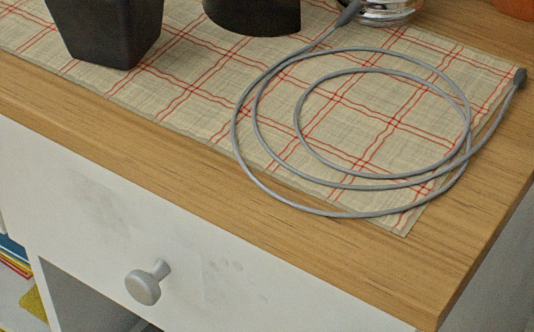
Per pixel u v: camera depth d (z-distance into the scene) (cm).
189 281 64.6
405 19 68.6
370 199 55.9
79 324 95.0
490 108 61.9
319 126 60.8
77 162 63.6
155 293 63.1
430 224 54.4
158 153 59.3
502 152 58.9
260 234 55.0
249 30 67.7
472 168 57.9
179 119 61.5
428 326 50.7
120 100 63.1
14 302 107.7
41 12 71.0
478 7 71.0
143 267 67.6
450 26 69.2
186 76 64.9
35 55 67.0
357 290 52.6
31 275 110.5
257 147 59.3
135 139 60.3
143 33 64.4
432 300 50.3
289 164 58.2
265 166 58.0
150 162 58.7
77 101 63.3
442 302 50.2
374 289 51.5
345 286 53.1
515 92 63.3
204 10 70.3
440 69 65.1
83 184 65.1
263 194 56.5
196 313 67.1
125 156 59.2
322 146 59.4
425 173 57.4
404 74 64.3
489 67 65.2
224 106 62.3
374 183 56.9
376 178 57.0
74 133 60.9
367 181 57.0
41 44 68.0
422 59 66.0
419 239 53.6
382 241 53.5
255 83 63.7
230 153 59.0
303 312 58.0
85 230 69.6
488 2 71.5
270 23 67.0
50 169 66.8
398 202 55.6
